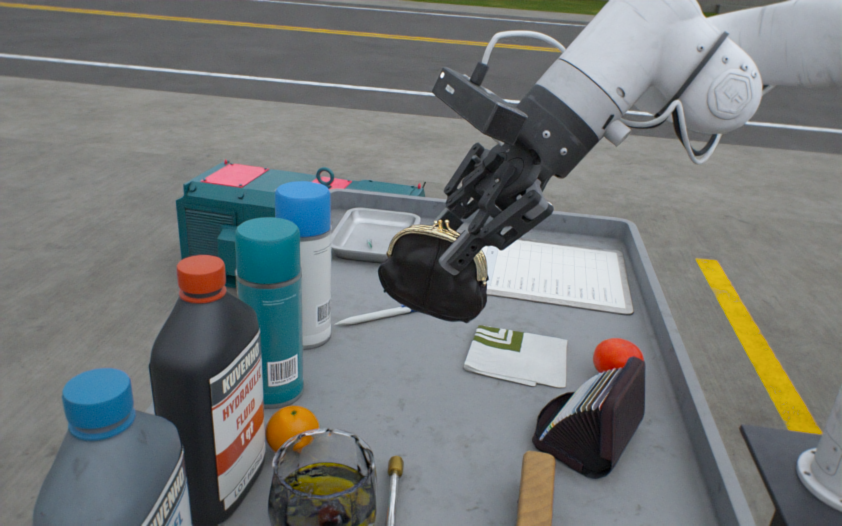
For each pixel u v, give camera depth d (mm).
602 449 647
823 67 624
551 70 577
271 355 704
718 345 2464
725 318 2652
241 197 2470
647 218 3602
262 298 675
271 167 3986
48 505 372
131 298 2510
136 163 3902
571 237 1221
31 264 2704
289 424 643
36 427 1849
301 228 773
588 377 825
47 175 3633
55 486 376
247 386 577
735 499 598
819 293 2906
